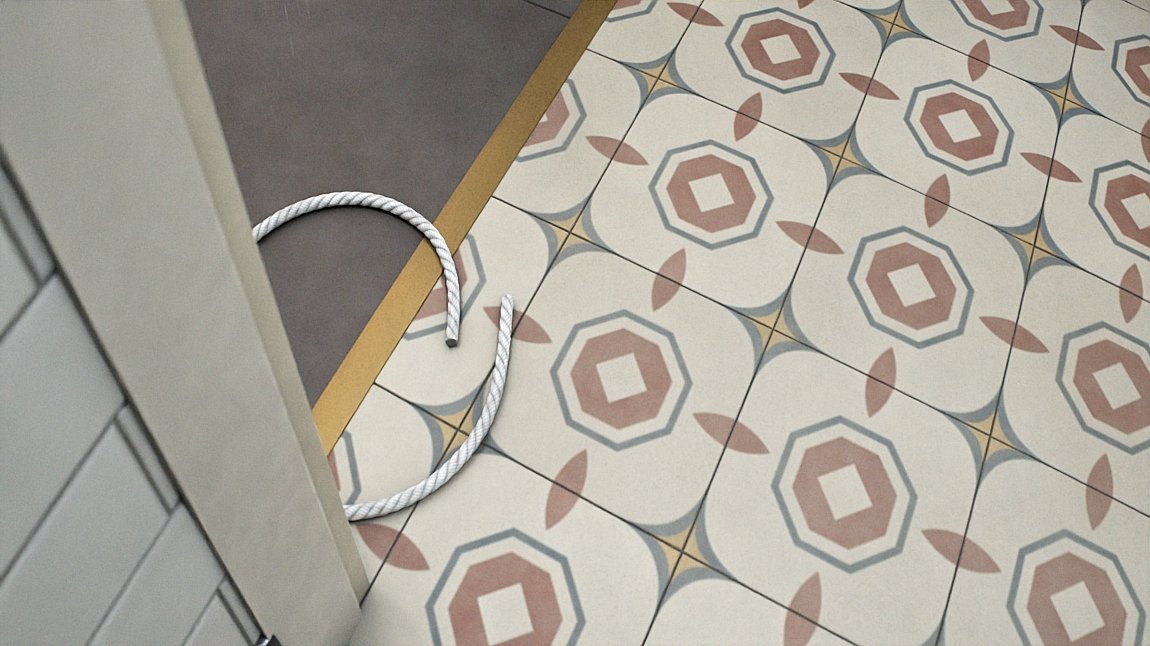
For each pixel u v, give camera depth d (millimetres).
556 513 755
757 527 750
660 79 989
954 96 983
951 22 1040
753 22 1032
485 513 754
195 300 412
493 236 886
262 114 963
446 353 825
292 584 588
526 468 775
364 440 784
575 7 1040
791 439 787
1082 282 868
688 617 714
